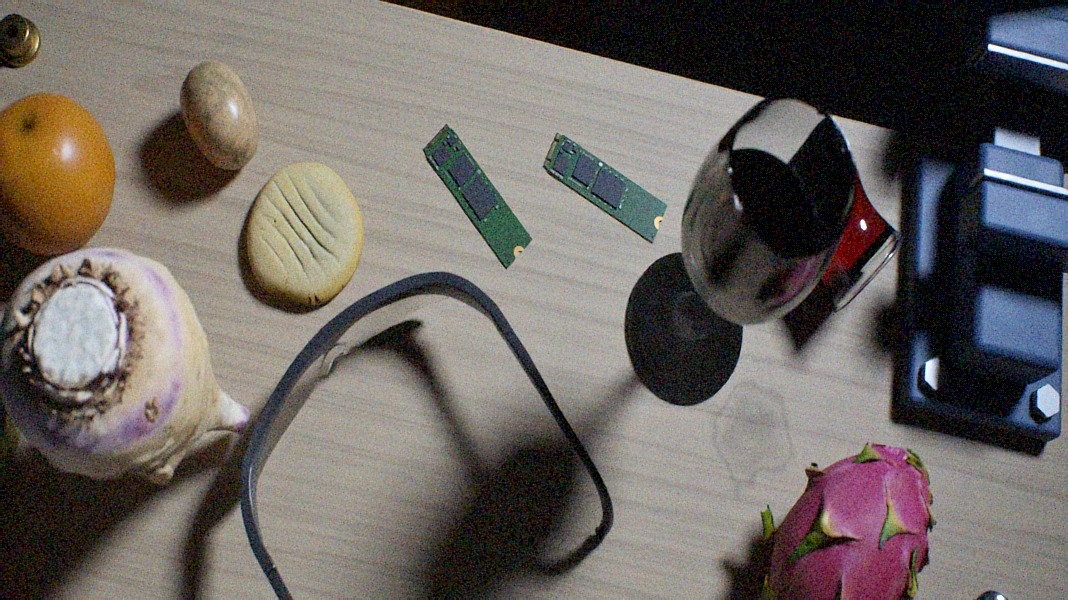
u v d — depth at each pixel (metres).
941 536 0.621
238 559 0.580
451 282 0.577
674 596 0.599
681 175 0.653
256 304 0.610
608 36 1.669
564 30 1.649
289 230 0.607
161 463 0.491
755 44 1.691
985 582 0.618
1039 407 0.620
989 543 0.623
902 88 1.700
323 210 0.612
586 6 1.661
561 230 0.638
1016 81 0.625
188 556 0.577
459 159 0.638
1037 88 0.639
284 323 0.609
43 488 0.577
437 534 0.593
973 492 0.629
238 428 0.567
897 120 1.688
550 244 0.635
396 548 0.589
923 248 0.641
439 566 0.589
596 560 0.599
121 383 0.452
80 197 0.561
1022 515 0.629
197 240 0.614
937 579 0.615
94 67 0.630
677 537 0.606
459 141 0.641
